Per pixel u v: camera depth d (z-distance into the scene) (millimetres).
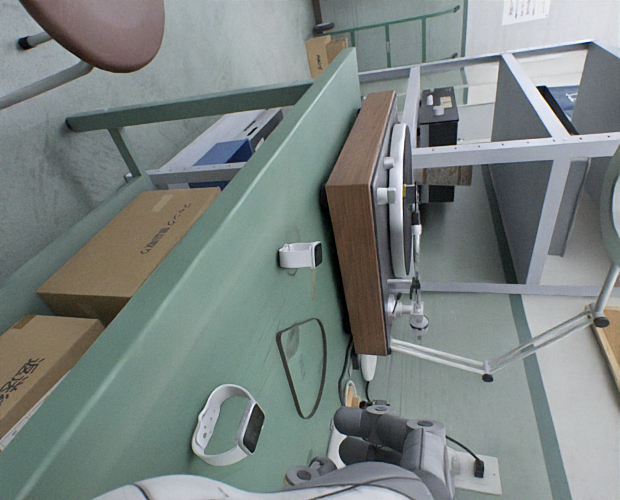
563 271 1109
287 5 2415
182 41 1400
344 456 195
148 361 201
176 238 777
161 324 210
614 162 583
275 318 365
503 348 944
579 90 1449
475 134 2823
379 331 613
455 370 921
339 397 590
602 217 622
